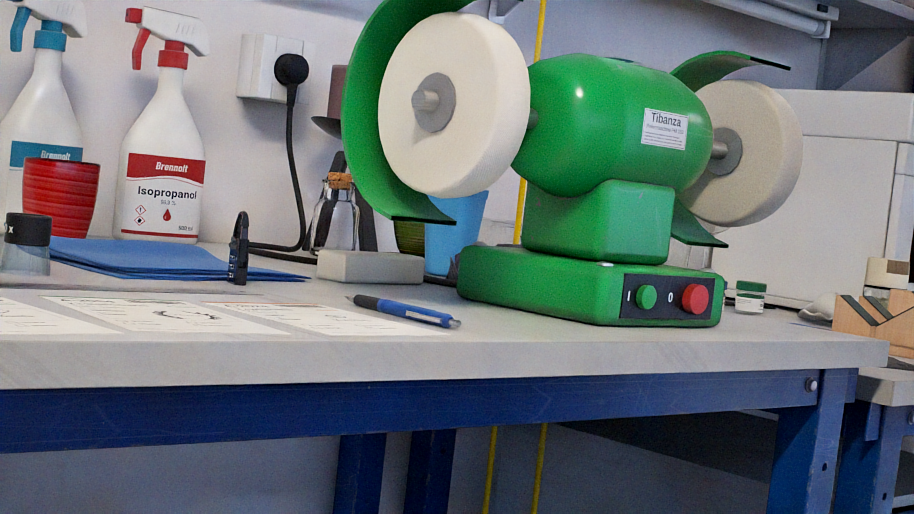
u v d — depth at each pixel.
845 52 2.427
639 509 1.638
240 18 1.595
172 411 0.749
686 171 1.165
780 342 1.116
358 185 1.070
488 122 0.986
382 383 0.854
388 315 0.977
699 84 1.355
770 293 2.132
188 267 1.107
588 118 1.078
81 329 0.716
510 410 0.938
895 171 1.976
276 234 1.670
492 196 1.919
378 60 1.099
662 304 1.110
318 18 1.673
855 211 2.024
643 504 1.634
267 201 1.655
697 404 1.089
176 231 1.446
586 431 1.716
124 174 1.423
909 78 2.691
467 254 1.177
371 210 1.643
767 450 1.717
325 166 1.709
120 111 1.502
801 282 2.090
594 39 2.027
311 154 1.692
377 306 0.992
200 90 1.570
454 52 1.018
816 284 2.070
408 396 0.871
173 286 1.013
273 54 1.575
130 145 1.420
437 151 1.028
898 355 1.521
